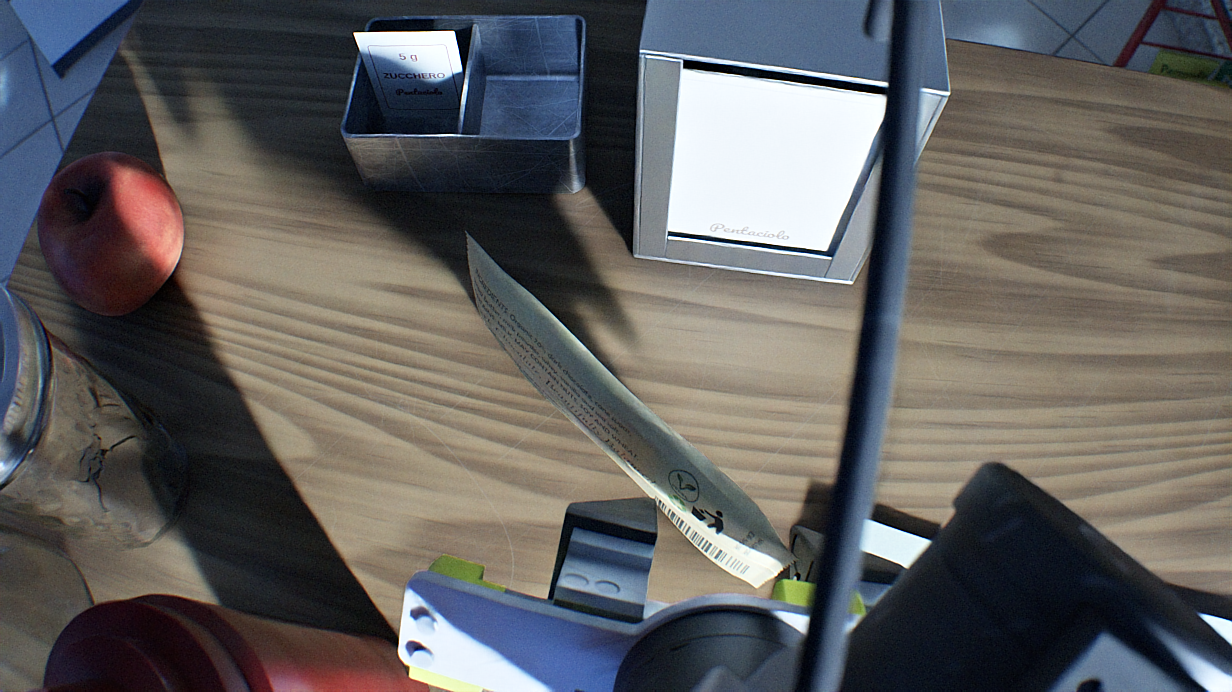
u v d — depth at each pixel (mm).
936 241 374
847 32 260
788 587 193
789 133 285
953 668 85
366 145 347
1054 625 79
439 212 375
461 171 364
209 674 125
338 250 362
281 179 381
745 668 153
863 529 75
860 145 284
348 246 364
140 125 396
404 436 319
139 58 420
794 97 268
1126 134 412
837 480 78
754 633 169
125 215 305
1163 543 294
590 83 417
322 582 283
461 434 321
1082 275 366
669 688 151
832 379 338
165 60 420
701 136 293
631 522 220
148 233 314
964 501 103
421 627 181
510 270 361
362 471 309
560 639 181
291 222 369
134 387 319
